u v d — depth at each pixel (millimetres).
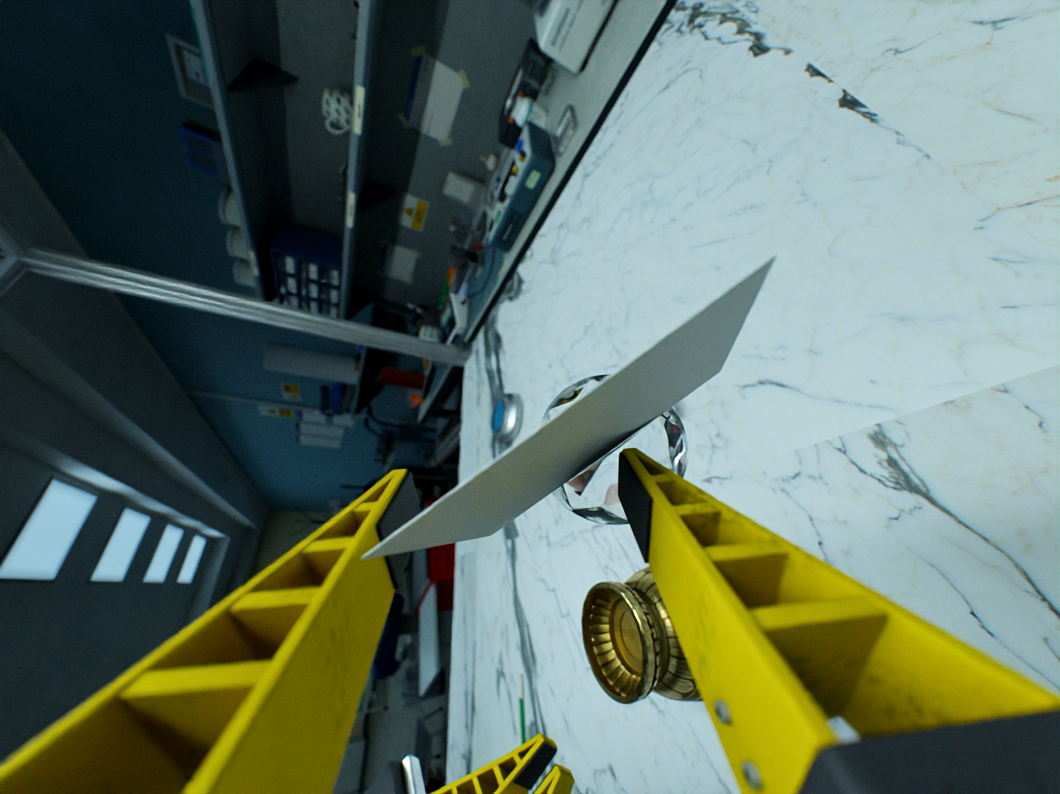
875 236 202
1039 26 158
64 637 2490
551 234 638
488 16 929
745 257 276
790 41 275
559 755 355
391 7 902
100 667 3002
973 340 160
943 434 164
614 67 558
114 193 1308
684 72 386
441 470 4781
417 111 1112
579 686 349
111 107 1074
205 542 4916
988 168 166
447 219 1459
